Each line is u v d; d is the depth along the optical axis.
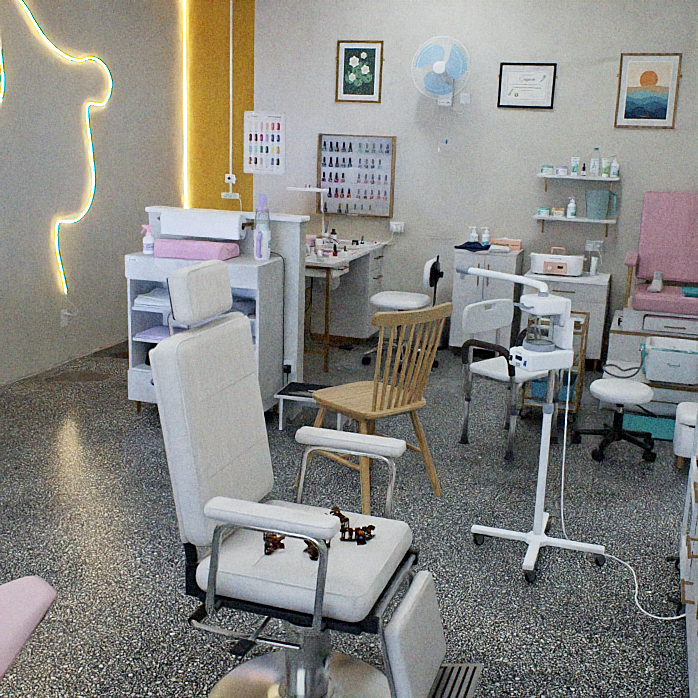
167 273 4.964
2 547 3.577
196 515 2.364
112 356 6.515
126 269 5.040
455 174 6.931
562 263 6.470
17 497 4.051
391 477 2.731
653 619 3.209
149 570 3.434
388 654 2.334
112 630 3.023
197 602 3.217
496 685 2.794
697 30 6.202
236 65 7.303
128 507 3.986
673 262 6.319
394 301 6.311
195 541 2.382
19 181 5.674
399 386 3.966
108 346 6.780
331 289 6.681
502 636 3.067
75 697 2.666
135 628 3.039
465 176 6.911
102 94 6.409
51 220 6.016
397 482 4.373
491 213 6.908
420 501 4.158
